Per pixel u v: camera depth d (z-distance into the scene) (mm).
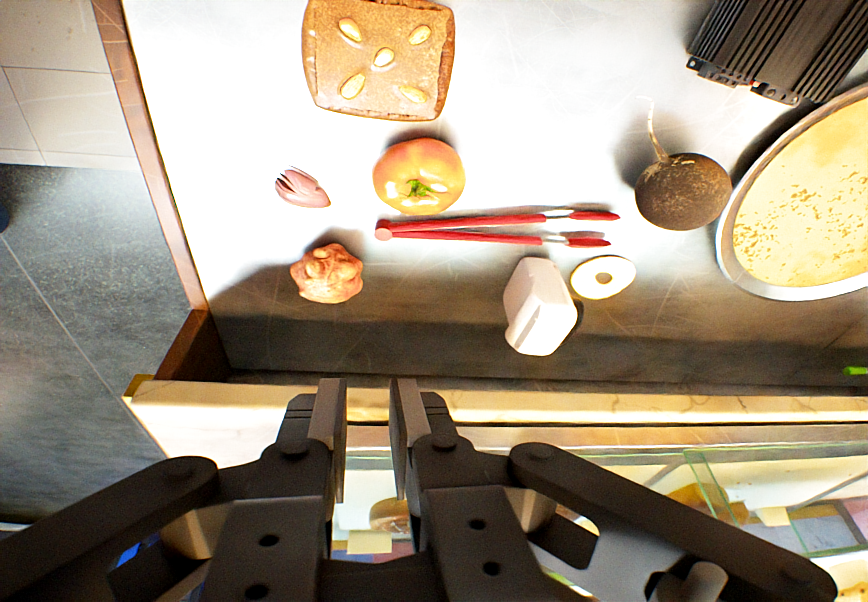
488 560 58
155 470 75
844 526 4951
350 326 588
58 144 1103
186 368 484
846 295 639
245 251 475
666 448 504
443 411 119
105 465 2578
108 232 1340
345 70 331
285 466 81
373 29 311
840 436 565
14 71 945
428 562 64
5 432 2193
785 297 609
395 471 111
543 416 490
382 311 572
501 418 483
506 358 679
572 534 95
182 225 441
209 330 544
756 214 498
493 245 505
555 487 84
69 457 2464
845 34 306
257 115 364
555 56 351
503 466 96
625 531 75
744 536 72
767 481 652
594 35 341
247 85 344
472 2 314
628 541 76
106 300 1560
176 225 440
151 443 2410
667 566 71
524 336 469
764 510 779
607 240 508
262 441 475
